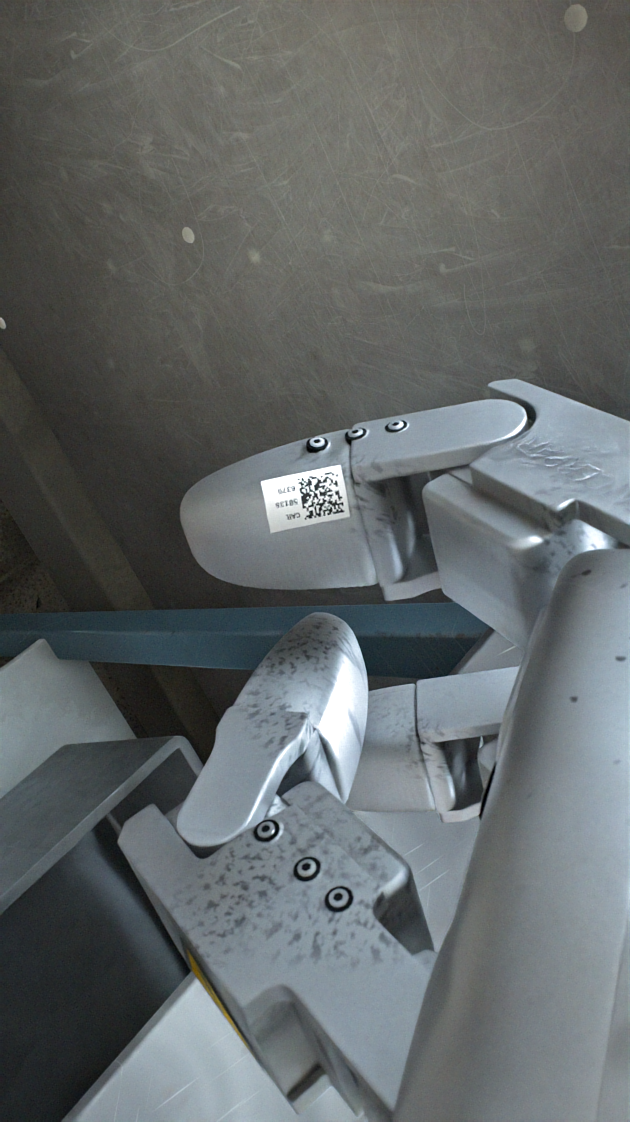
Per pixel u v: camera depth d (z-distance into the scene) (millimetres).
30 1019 1007
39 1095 1010
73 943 1045
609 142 581
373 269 746
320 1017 103
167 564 1204
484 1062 78
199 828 129
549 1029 76
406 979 104
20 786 1005
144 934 1106
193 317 911
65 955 1038
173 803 980
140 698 1360
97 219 918
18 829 897
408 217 700
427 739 174
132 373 1023
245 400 931
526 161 620
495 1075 77
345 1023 102
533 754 91
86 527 1228
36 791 965
